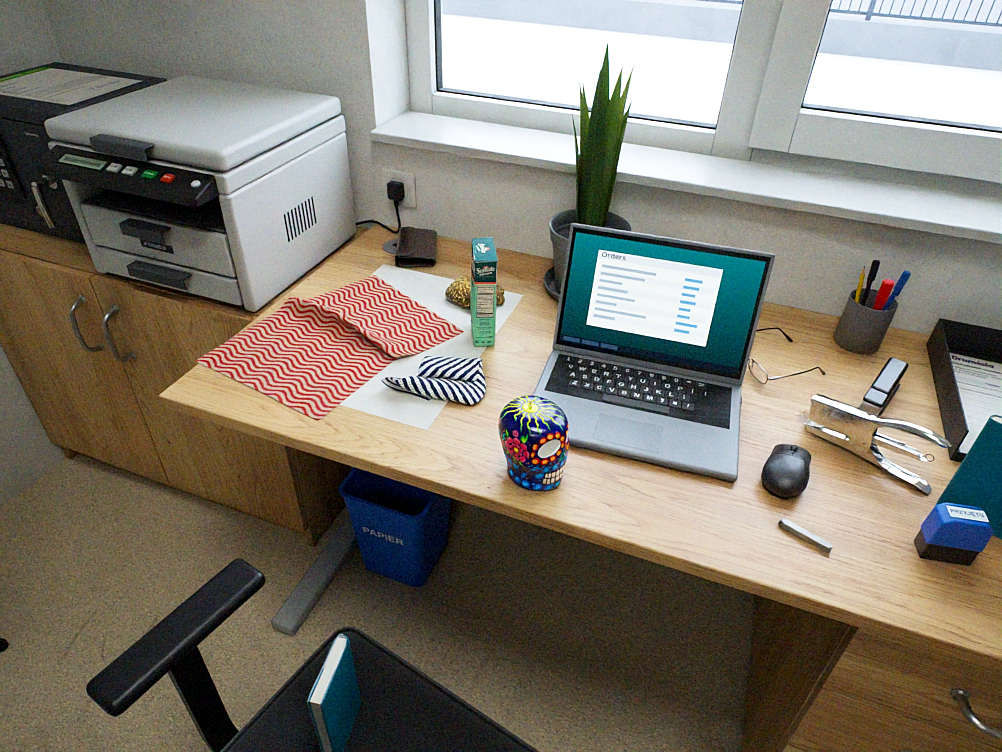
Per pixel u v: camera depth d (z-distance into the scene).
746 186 1.274
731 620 1.635
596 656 1.552
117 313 1.476
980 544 0.846
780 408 1.119
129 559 1.731
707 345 1.131
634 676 1.517
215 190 1.178
